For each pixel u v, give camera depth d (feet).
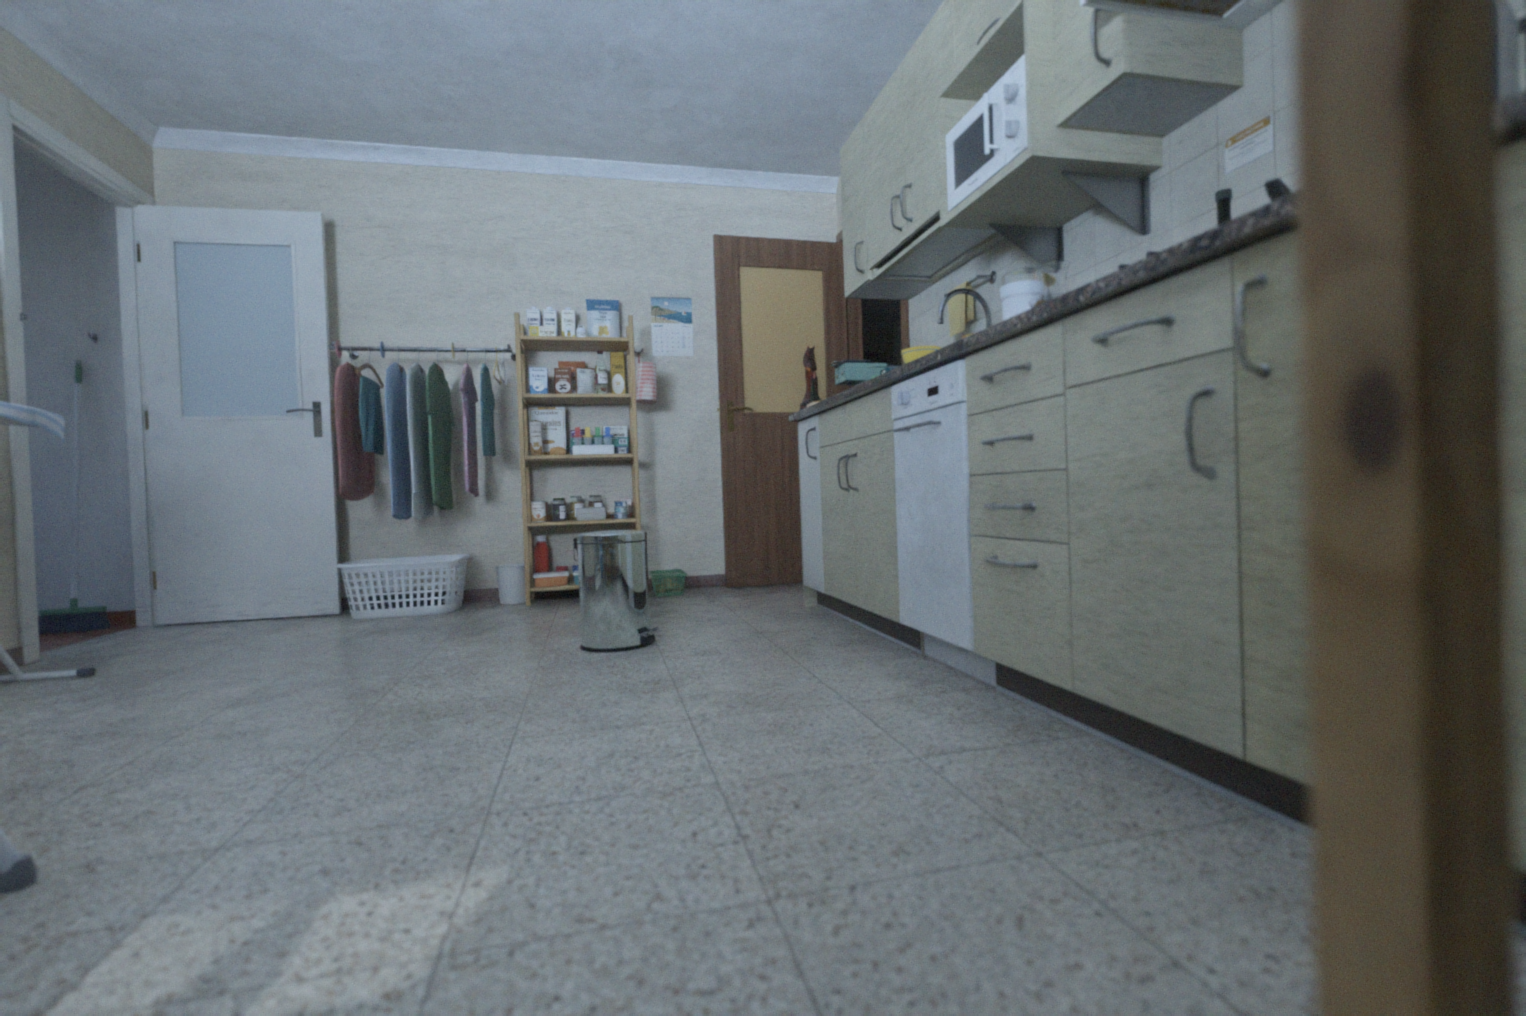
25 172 11.402
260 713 6.242
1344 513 0.861
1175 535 3.943
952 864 3.325
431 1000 2.532
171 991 2.629
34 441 11.454
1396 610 0.809
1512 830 0.818
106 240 11.663
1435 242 0.784
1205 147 5.921
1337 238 0.857
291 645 9.380
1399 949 0.820
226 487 11.595
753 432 13.673
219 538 11.581
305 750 5.233
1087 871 3.224
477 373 13.005
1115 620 4.426
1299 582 3.257
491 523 13.079
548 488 13.308
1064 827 3.646
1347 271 0.847
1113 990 2.461
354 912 3.103
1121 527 4.345
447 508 12.078
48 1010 2.551
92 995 2.623
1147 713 4.196
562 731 5.459
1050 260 7.746
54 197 11.494
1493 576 0.808
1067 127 6.093
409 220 12.722
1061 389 4.848
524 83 10.795
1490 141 0.802
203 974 2.720
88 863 3.630
